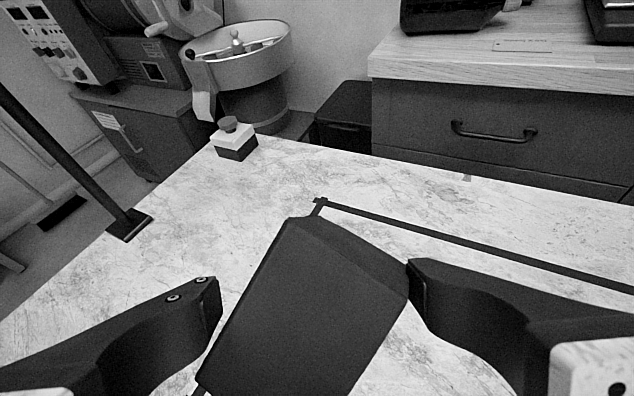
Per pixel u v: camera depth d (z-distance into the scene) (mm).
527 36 515
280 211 495
